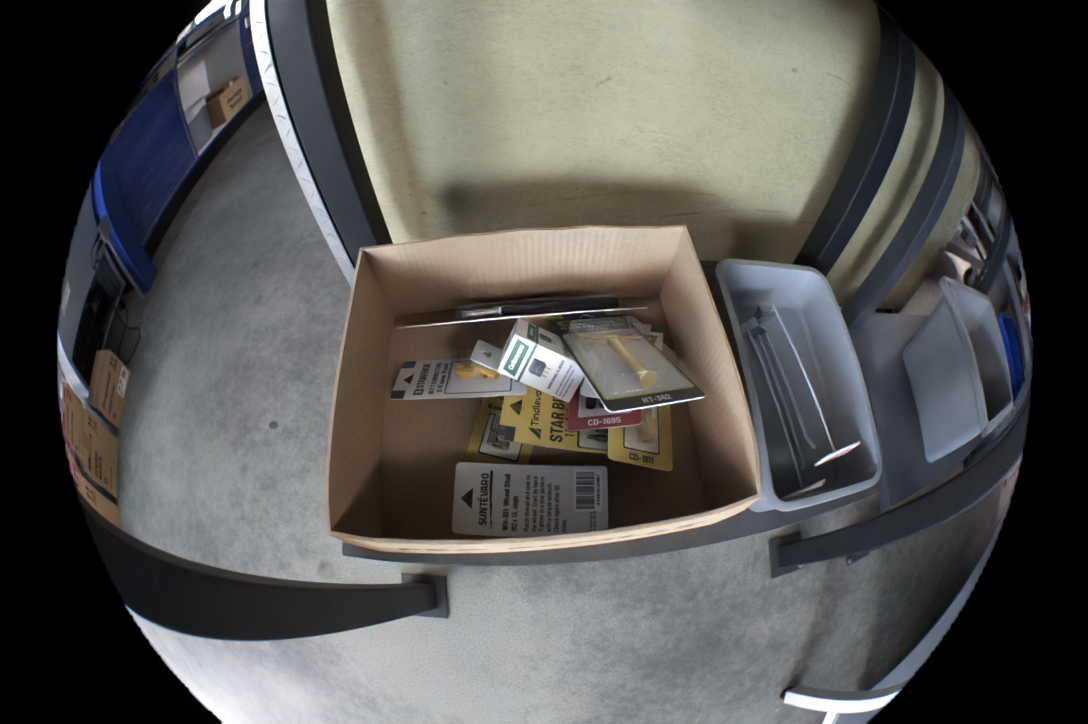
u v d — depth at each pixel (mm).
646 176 483
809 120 369
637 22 292
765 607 503
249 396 681
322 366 715
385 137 404
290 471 614
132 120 358
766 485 311
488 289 450
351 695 419
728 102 372
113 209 488
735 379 308
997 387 371
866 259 601
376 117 377
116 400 600
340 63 300
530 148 442
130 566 51
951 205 400
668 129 417
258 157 1150
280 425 655
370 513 334
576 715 430
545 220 548
